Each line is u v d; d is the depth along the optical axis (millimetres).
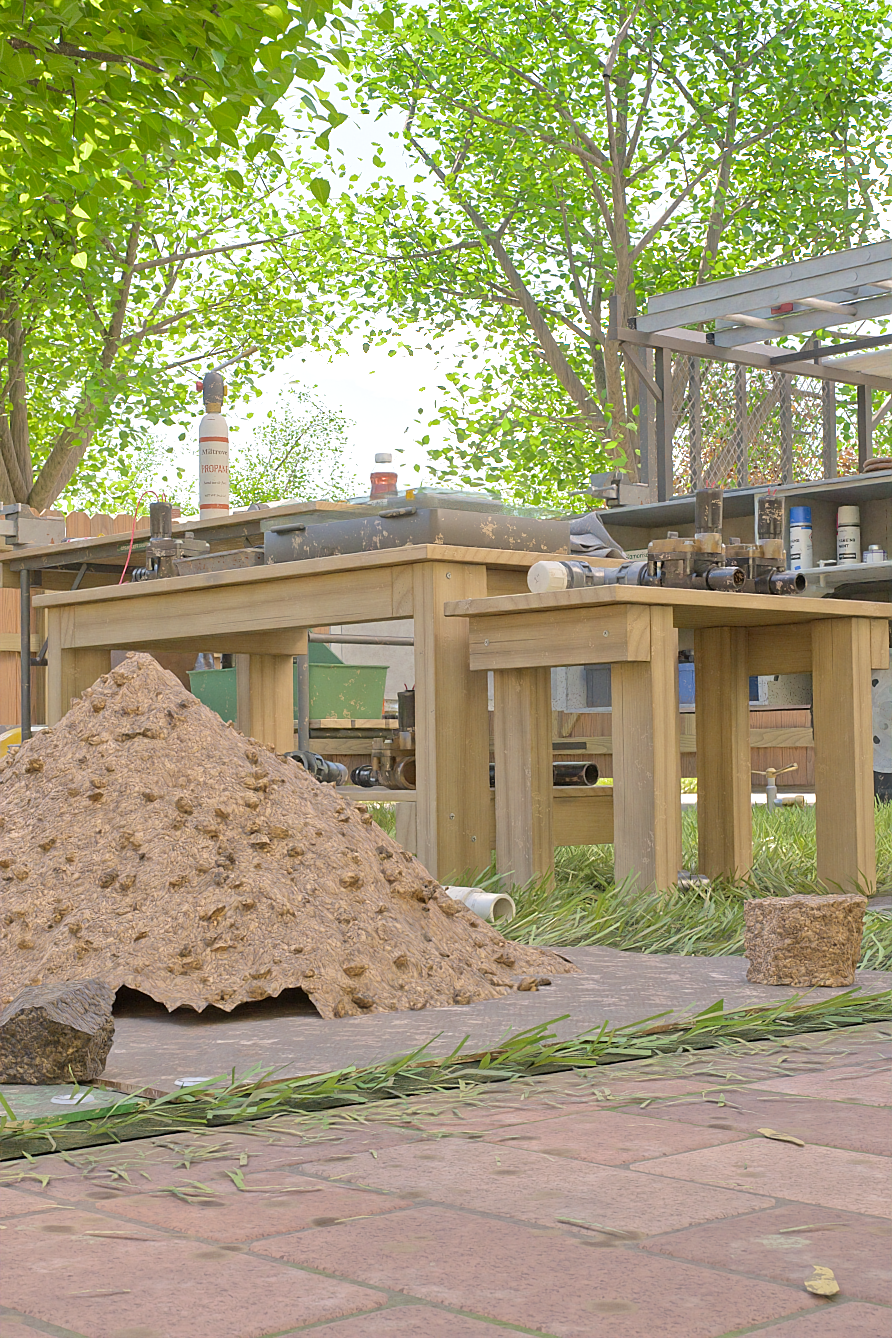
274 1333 624
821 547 6368
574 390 29159
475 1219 769
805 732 9841
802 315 7020
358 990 1378
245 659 3311
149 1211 792
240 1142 932
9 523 5390
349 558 2535
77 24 8592
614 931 2037
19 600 10414
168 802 1537
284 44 9456
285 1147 919
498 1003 1409
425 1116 995
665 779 2271
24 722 5390
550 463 32902
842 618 2522
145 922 1432
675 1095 1035
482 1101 1036
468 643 2483
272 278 19106
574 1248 722
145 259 19875
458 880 2455
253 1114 970
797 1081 1087
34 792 1600
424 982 1411
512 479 33541
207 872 1466
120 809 1537
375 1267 698
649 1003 1395
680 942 1906
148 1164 885
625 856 2288
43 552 5267
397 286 28711
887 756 5972
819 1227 749
